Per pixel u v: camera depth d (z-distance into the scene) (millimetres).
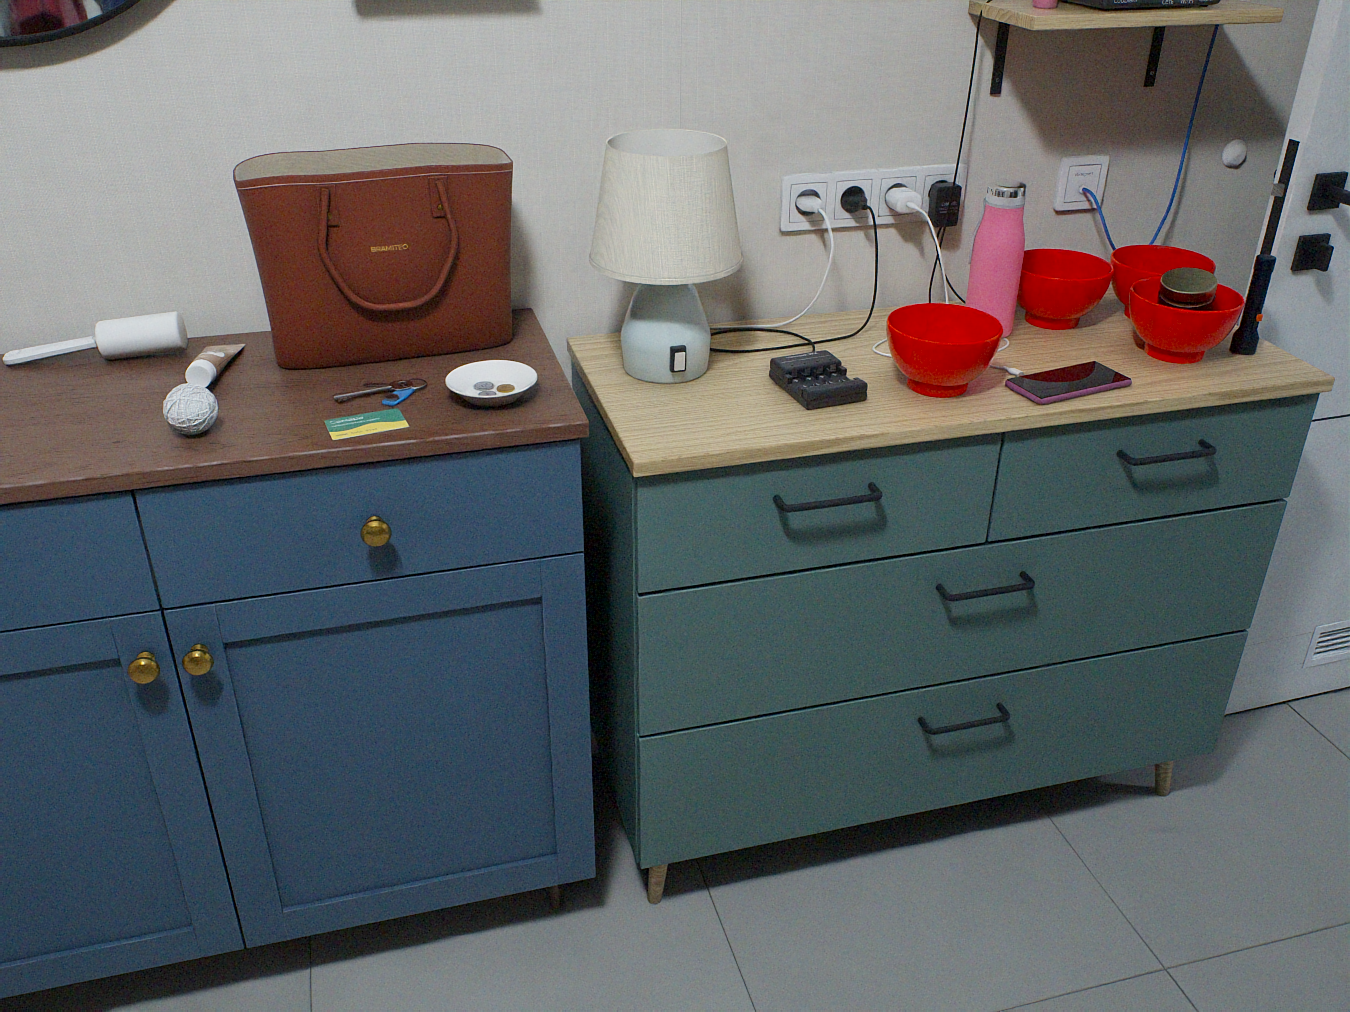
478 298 1515
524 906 1841
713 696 1620
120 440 1324
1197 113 1866
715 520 1483
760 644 1599
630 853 1938
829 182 1746
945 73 1723
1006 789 1878
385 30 1497
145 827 1499
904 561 1598
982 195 1833
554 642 1523
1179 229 1961
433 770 1579
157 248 1547
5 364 1508
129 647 1365
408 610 1442
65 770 1428
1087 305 1739
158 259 1554
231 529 1329
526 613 1500
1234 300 1667
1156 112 1846
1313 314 1826
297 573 1377
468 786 1608
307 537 1359
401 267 1457
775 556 1535
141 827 1497
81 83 1435
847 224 1786
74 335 1571
